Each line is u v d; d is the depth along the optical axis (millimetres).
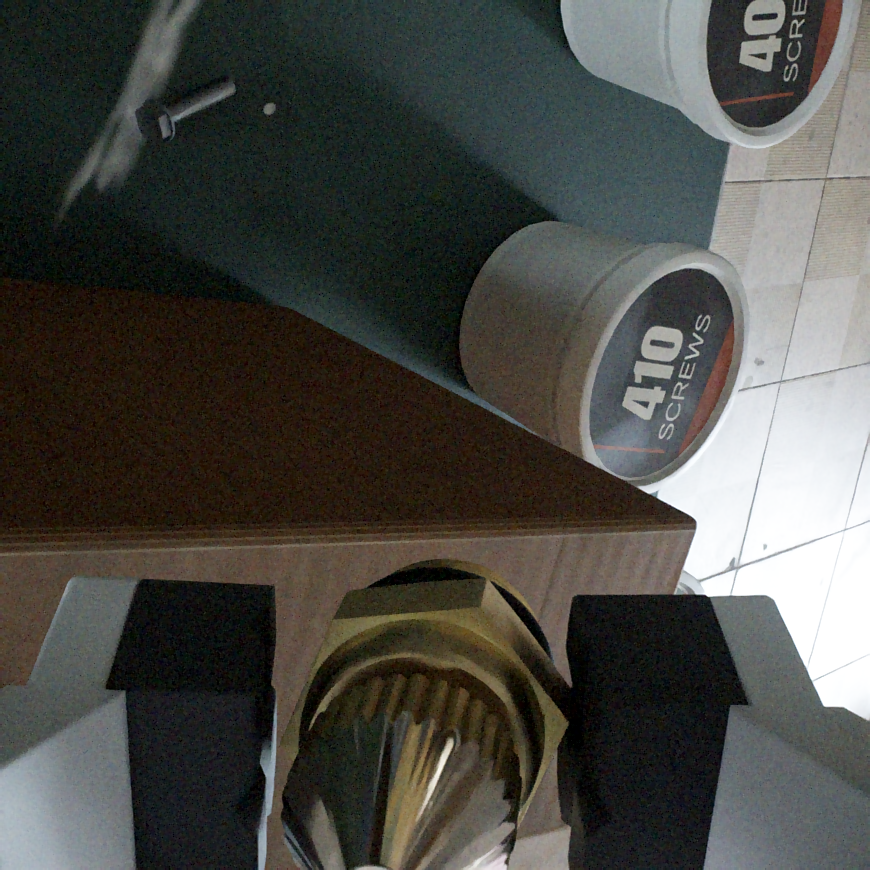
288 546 253
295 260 440
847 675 2717
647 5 442
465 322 493
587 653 104
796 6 455
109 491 244
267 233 429
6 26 351
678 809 96
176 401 308
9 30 352
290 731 106
